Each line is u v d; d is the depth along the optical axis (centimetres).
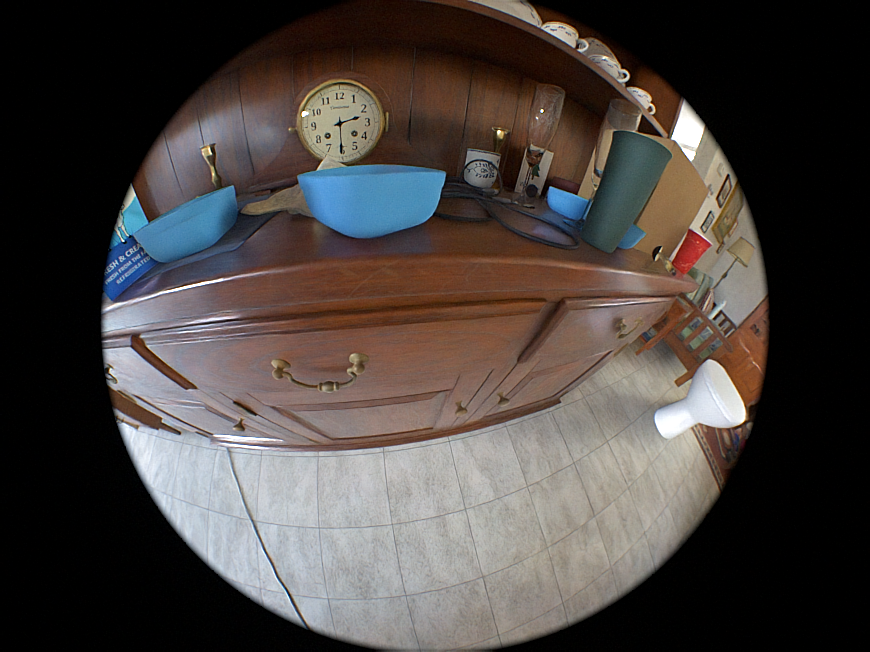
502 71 26.0
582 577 32.5
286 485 55.2
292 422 38.0
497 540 50.2
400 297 17.1
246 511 41.5
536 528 52.5
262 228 14.1
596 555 38.4
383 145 28.7
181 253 9.0
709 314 120.0
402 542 48.7
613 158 12.7
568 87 24.5
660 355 129.5
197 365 15.1
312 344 17.0
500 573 40.1
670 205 20.0
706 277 102.6
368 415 40.7
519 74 26.3
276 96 21.1
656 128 20.7
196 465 44.8
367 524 51.8
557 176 49.2
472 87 29.3
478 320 19.4
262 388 21.4
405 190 10.0
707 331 95.7
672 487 50.6
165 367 14.5
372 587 34.1
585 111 32.4
